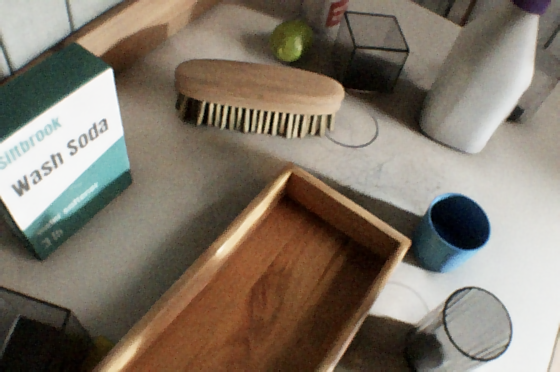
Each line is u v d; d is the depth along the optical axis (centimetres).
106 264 44.6
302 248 47.8
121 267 44.7
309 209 50.7
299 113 53.9
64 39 49.6
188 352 39.9
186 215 49.2
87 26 50.9
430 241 46.8
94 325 40.9
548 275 51.9
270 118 56.3
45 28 46.2
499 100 52.6
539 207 57.8
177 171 52.2
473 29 51.5
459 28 78.8
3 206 35.3
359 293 45.9
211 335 41.1
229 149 55.2
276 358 40.9
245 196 51.8
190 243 47.4
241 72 53.6
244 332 41.8
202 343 40.6
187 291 40.3
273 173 54.2
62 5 46.5
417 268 49.9
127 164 47.2
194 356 39.8
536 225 56.0
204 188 51.5
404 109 64.0
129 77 59.4
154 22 59.9
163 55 62.8
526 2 45.0
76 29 50.4
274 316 43.1
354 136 59.5
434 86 58.9
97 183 44.4
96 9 51.4
